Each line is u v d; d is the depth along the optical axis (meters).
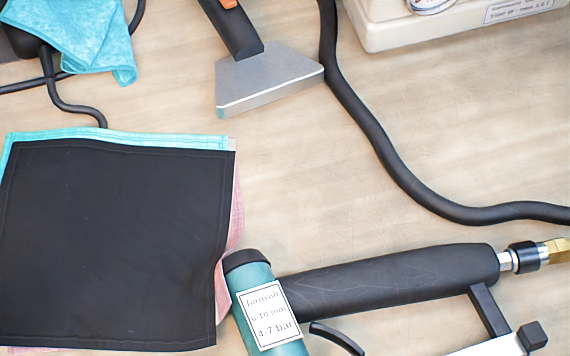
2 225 0.991
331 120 1.065
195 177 1.023
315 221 1.008
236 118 1.063
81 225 0.994
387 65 1.101
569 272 0.989
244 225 1.004
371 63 1.101
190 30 1.116
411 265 0.950
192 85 1.082
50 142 1.032
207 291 0.949
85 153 1.025
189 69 1.092
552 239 0.983
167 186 1.017
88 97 1.071
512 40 1.121
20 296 0.957
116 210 1.003
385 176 1.034
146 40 1.108
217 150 1.039
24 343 0.936
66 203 1.003
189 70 1.091
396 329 0.956
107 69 1.071
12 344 0.935
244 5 1.135
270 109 1.070
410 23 1.072
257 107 1.071
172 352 0.939
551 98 1.085
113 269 0.973
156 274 0.971
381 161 1.033
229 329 0.951
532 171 1.042
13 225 0.991
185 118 1.062
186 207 1.006
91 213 1.001
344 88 1.065
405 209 1.017
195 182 1.020
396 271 0.947
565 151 1.054
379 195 1.024
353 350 0.919
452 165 1.043
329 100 1.077
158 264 0.976
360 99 1.079
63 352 0.937
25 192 1.002
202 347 0.931
